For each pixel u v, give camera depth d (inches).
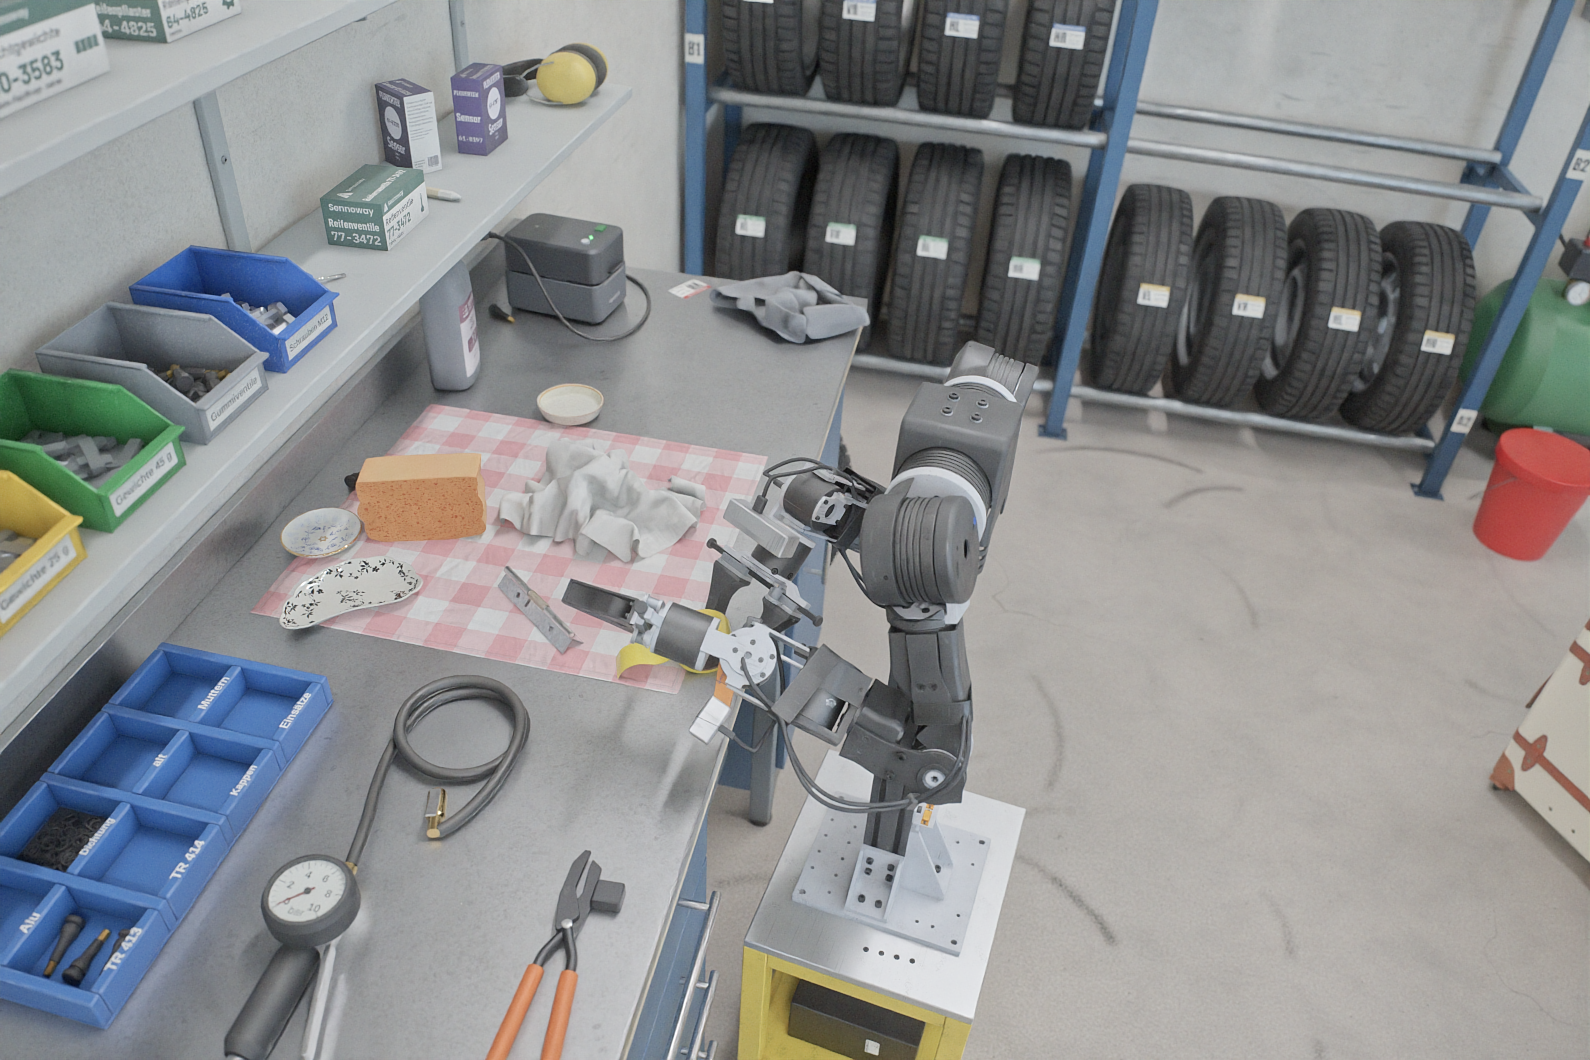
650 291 80.81
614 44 98.18
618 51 99.51
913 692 42.22
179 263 45.62
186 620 51.81
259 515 56.51
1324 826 90.18
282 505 58.43
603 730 48.04
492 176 61.43
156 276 44.40
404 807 44.25
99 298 44.06
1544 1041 75.66
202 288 47.35
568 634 51.11
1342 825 90.33
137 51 35.70
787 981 71.03
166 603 50.30
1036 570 114.38
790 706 43.30
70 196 41.59
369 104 61.29
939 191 121.88
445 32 68.20
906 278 123.21
